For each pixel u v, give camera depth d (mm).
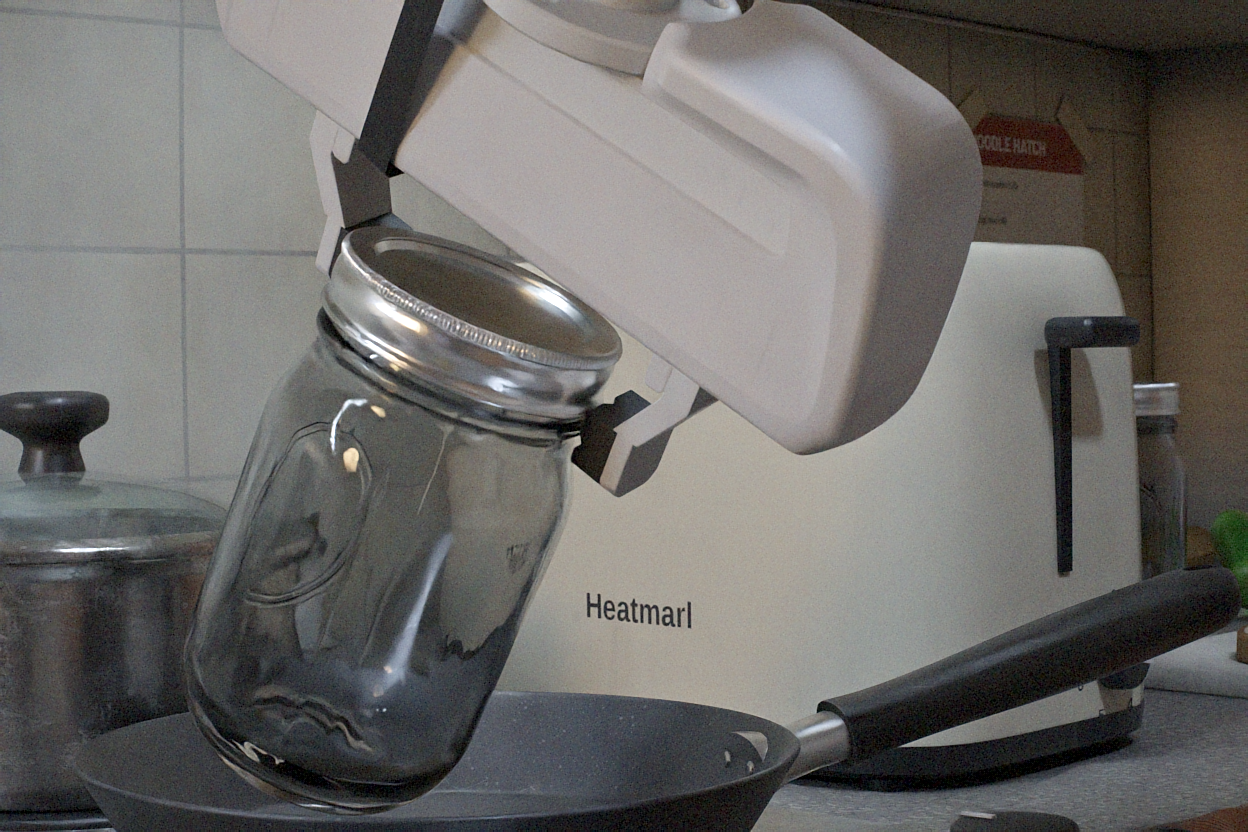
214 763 668
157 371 979
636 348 851
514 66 509
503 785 696
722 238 486
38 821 674
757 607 806
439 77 520
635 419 527
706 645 824
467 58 513
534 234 517
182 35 987
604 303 511
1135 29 1474
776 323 484
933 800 763
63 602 684
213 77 1000
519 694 712
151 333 977
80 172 949
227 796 664
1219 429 1570
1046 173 1496
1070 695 812
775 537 800
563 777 692
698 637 827
